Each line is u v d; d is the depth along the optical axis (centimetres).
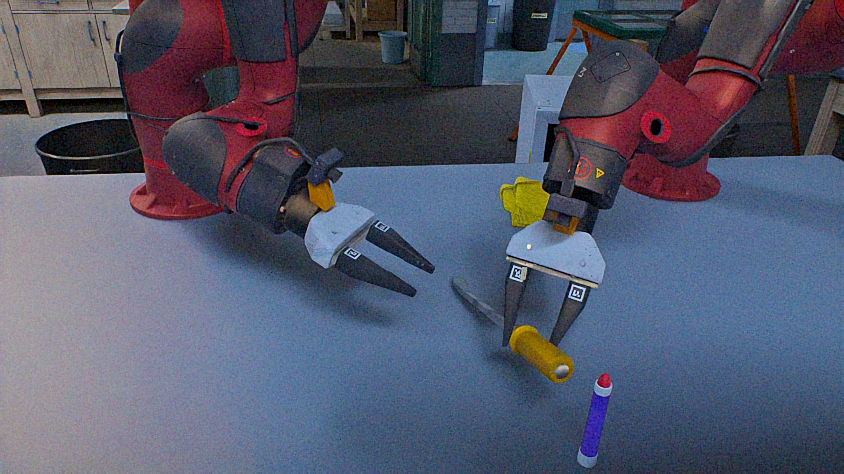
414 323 83.7
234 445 64.4
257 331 81.3
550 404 70.9
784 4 68.0
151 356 76.4
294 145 69.3
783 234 109.2
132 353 76.8
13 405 68.6
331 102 483.8
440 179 126.6
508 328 68.3
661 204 118.8
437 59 521.5
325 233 68.7
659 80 66.4
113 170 231.9
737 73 69.8
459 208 115.0
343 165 372.0
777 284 94.7
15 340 78.4
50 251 97.6
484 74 573.3
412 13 568.9
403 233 105.9
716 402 71.9
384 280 68.3
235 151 71.3
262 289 89.9
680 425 68.6
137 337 79.5
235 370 74.5
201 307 85.6
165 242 101.1
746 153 408.2
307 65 585.6
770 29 68.6
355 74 561.0
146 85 96.9
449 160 383.6
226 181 70.8
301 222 70.9
